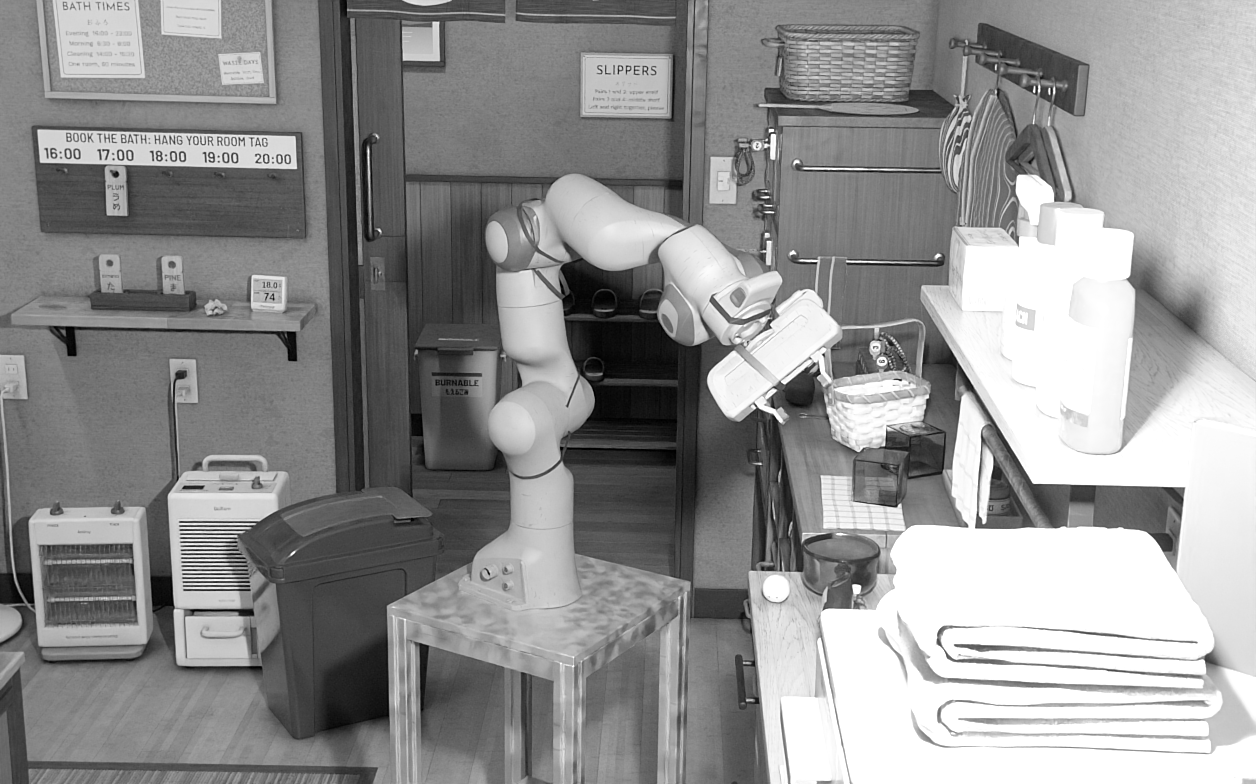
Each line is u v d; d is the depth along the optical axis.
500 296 2.897
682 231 2.469
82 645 4.428
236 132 4.388
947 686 1.337
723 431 4.592
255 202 4.437
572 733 2.848
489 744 4.012
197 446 4.642
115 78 4.366
